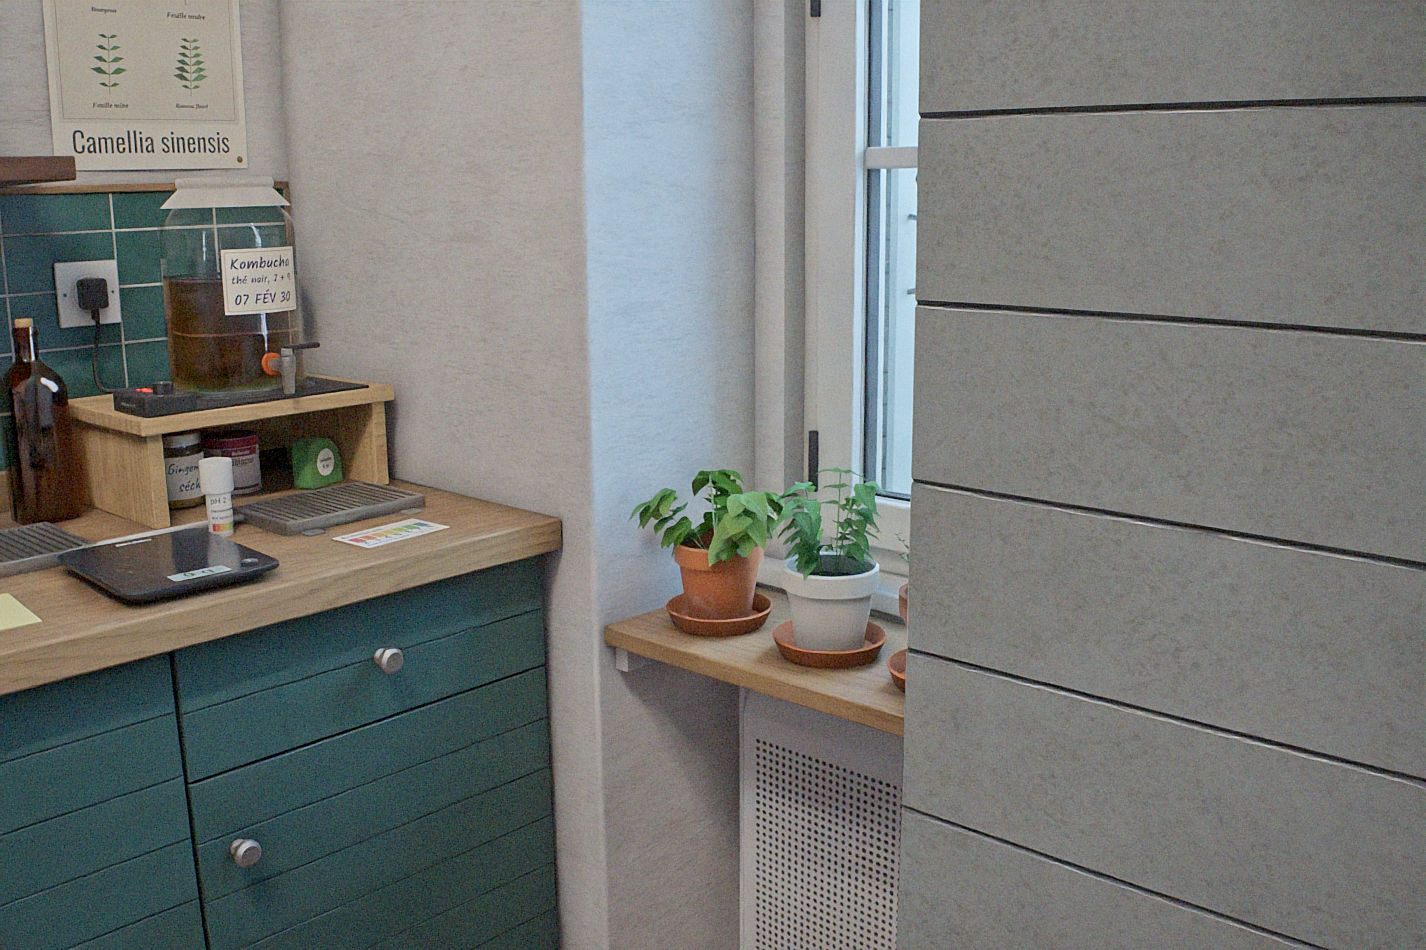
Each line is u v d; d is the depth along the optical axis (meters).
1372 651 0.419
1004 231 0.485
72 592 1.320
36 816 1.210
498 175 1.596
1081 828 0.506
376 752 1.496
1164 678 0.472
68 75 1.660
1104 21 0.444
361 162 1.787
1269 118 0.412
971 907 0.548
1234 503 0.443
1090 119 0.454
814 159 1.691
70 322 1.702
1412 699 0.413
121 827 1.276
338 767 1.460
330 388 1.737
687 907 1.830
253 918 1.403
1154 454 0.460
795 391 1.759
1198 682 0.463
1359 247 0.401
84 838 1.249
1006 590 0.511
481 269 1.648
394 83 1.707
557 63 1.493
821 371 1.716
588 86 1.483
